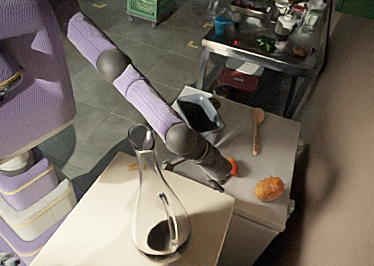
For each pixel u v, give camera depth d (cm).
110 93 262.2
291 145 118.2
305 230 92.7
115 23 358.3
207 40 172.3
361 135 76.8
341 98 106.8
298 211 107.9
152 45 330.7
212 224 81.3
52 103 84.0
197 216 82.6
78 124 230.6
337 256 65.8
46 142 214.4
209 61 319.5
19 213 110.4
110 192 85.1
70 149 212.0
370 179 63.6
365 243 56.9
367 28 108.8
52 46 74.3
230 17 198.6
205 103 112.0
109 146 217.8
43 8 68.6
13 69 66.3
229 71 244.0
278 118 129.5
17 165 103.3
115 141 221.9
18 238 119.9
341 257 64.0
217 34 178.0
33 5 66.7
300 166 130.0
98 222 78.3
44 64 76.1
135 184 87.9
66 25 75.8
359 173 69.8
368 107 79.2
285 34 185.9
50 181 114.9
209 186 99.6
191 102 113.5
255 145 114.0
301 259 87.1
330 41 171.7
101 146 217.0
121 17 371.6
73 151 211.0
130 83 69.7
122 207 82.1
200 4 428.7
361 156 72.1
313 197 96.7
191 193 87.7
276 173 106.9
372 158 66.2
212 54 330.8
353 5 104.7
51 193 117.6
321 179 95.3
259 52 168.2
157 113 63.4
